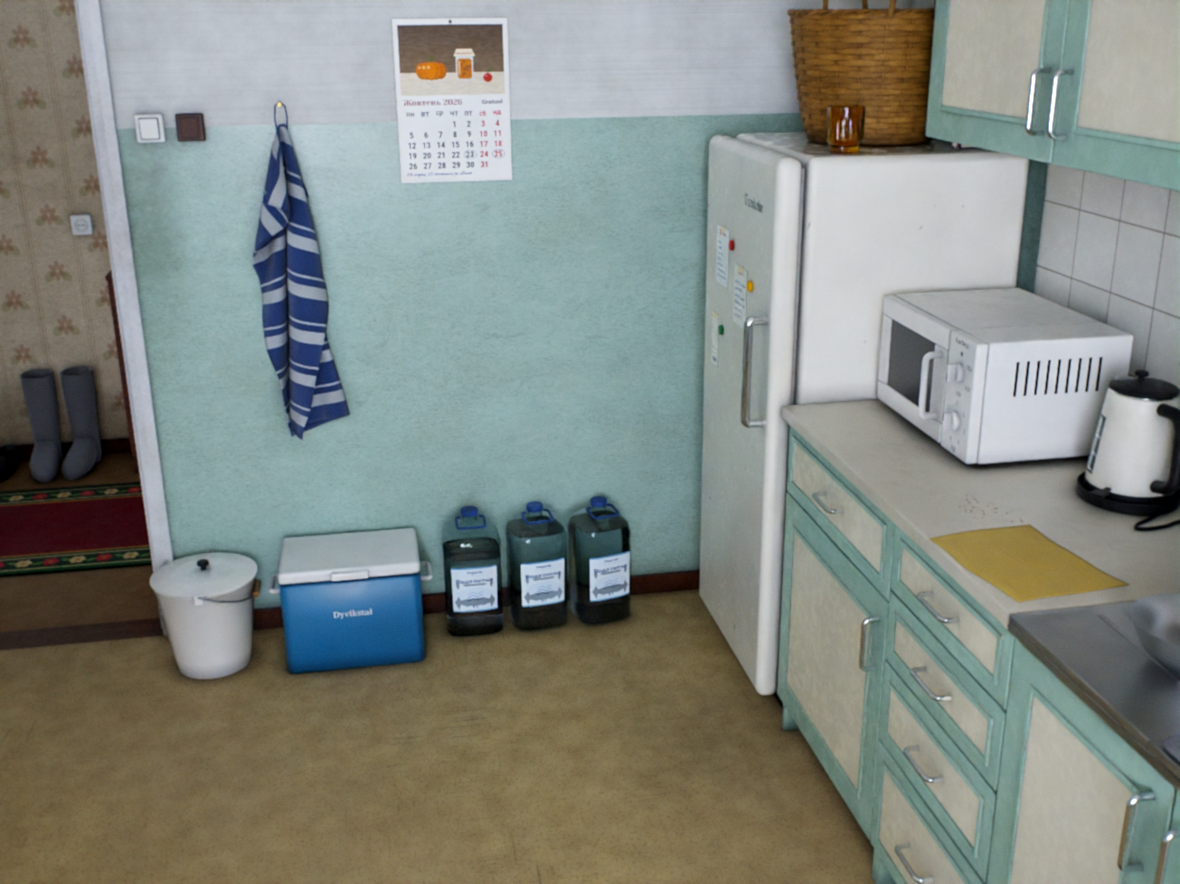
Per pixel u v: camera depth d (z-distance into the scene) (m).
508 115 3.339
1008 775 1.953
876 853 2.573
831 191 2.736
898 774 2.385
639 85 3.381
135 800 2.881
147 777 2.967
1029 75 2.273
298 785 2.932
